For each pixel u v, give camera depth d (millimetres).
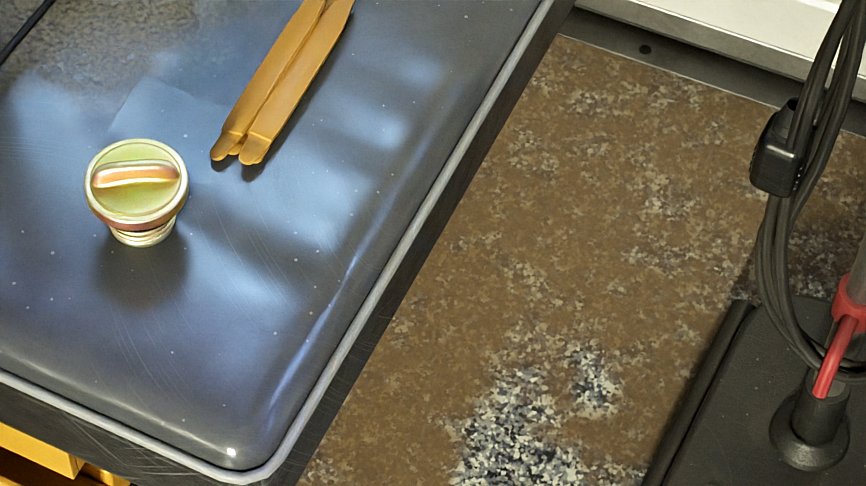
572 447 1621
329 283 1081
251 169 1116
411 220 1123
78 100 1138
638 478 1608
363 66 1158
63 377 1053
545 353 1666
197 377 1046
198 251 1088
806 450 1543
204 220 1098
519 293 1696
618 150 1777
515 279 1703
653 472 1566
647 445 1624
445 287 1697
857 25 1144
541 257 1716
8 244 1087
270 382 1048
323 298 1077
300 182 1113
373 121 1138
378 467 1606
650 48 1837
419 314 1682
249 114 1124
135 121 1131
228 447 1033
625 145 1780
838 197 1757
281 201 1105
